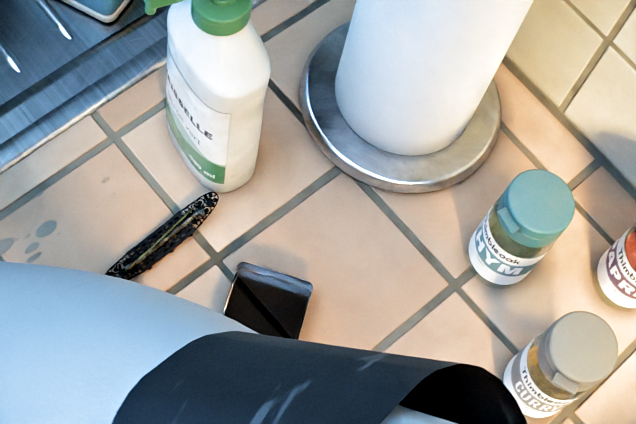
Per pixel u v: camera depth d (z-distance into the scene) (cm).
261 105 60.8
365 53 63.1
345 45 67.3
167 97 65.7
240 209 68.6
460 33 56.6
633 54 64.8
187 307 14.3
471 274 69.1
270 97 72.4
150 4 50.1
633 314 69.4
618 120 70.0
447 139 69.7
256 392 10.9
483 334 67.4
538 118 74.7
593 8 65.2
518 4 55.2
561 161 73.5
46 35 72.5
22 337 13.6
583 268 70.3
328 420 10.1
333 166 70.9
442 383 12.9
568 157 73.7
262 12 75.2
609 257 67.0
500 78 75.6
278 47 74.1
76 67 71.0
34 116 69.0
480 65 60.5
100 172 68.3
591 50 67.9
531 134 74.0
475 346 66.9
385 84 63.5
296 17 75.5
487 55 59.6
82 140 69.1
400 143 68.9
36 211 66.6
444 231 70.0
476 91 64.3
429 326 67.1
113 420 11.3
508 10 55.3
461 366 11.9
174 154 69.6
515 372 62.6
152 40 72.7
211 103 58.4
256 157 67.2
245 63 56.5
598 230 71.8
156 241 66.5
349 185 70.4
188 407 11.0
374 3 59.0
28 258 65.2
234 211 68.5
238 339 12.3
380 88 64.2
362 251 68.6
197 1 53.9
